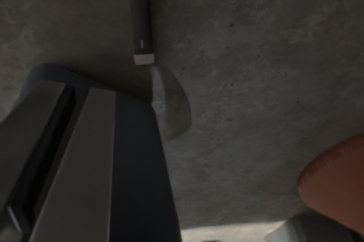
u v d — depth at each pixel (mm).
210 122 252
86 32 176
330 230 429
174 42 188
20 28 169
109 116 68
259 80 222
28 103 67
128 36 181
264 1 174
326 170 303
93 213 51
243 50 199
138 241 136
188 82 215
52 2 160
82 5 164
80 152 60
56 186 54
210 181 327
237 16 180
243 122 257
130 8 164
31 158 59
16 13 163
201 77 213
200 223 411
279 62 211
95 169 58
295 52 206
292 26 190
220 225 425
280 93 235
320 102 249
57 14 166
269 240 470
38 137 61
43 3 160
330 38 200
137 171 166
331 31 196
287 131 274
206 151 283
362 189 288
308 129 275
